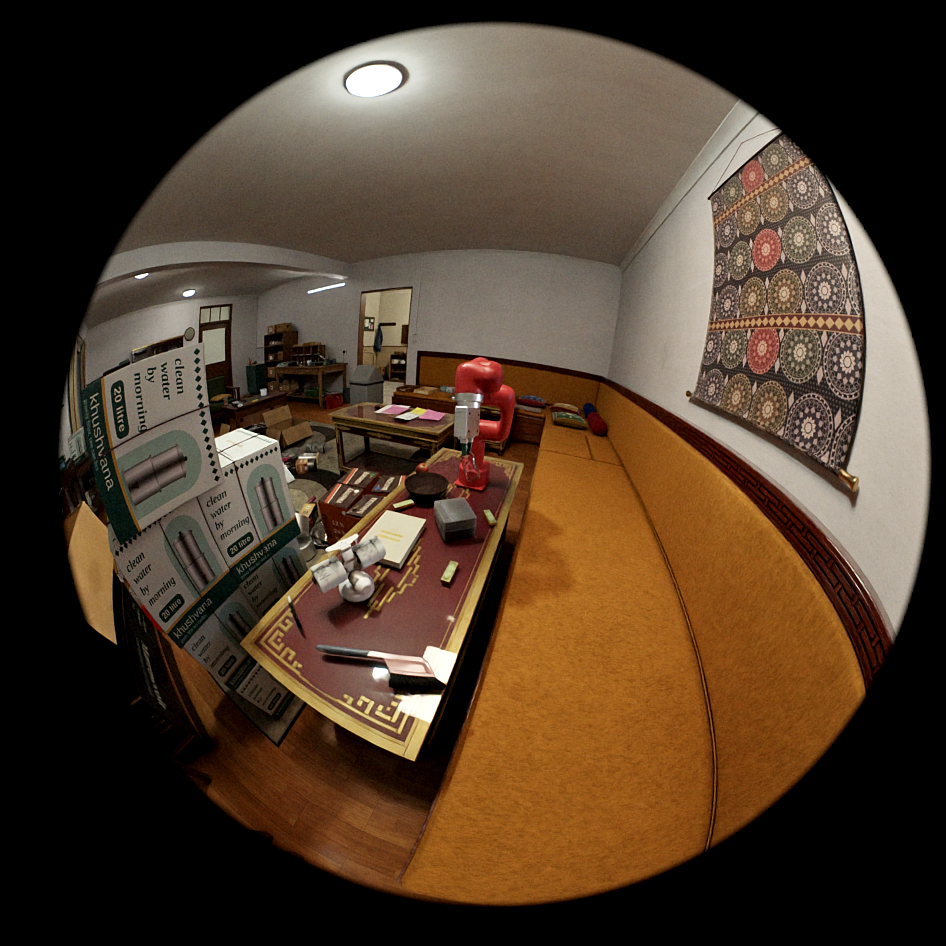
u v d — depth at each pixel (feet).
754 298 1.872
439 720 2.062
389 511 2.904
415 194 5.365
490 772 1.062
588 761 1.108
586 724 1.437
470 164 3.894
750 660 1.111
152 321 4.938
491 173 4.308
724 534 2.172
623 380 9.046
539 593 2.836
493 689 1.765
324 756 1.373
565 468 6.138
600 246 8.065
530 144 2.917
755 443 2.176
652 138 1.643
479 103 1.627
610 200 4.617
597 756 1.139
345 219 6.306
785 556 1.197
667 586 2.934
